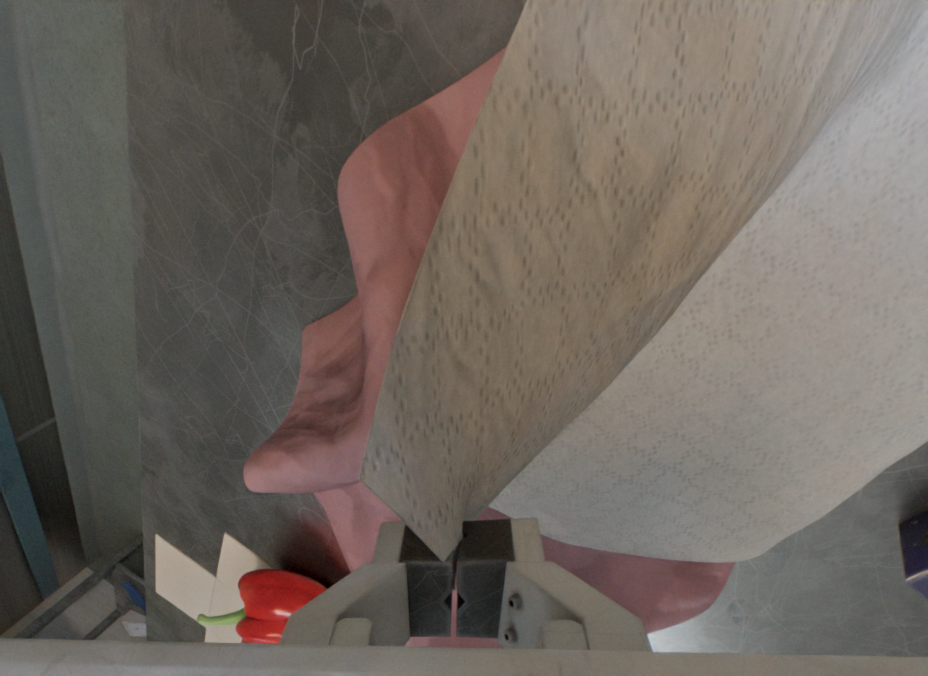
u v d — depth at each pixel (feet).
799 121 0.348
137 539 6.972
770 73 0.314
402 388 0.239
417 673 0.186
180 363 1.119
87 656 0.217
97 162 3.689
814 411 0.598
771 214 0.514
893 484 0.677
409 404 0.245
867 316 0.534
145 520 1.663
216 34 0.683
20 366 4.872
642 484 0.731
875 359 0.548
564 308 0.306
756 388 0.599
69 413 5.785
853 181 0.496
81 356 5.221
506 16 0.553
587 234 0.294
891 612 0.789
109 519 7.377
